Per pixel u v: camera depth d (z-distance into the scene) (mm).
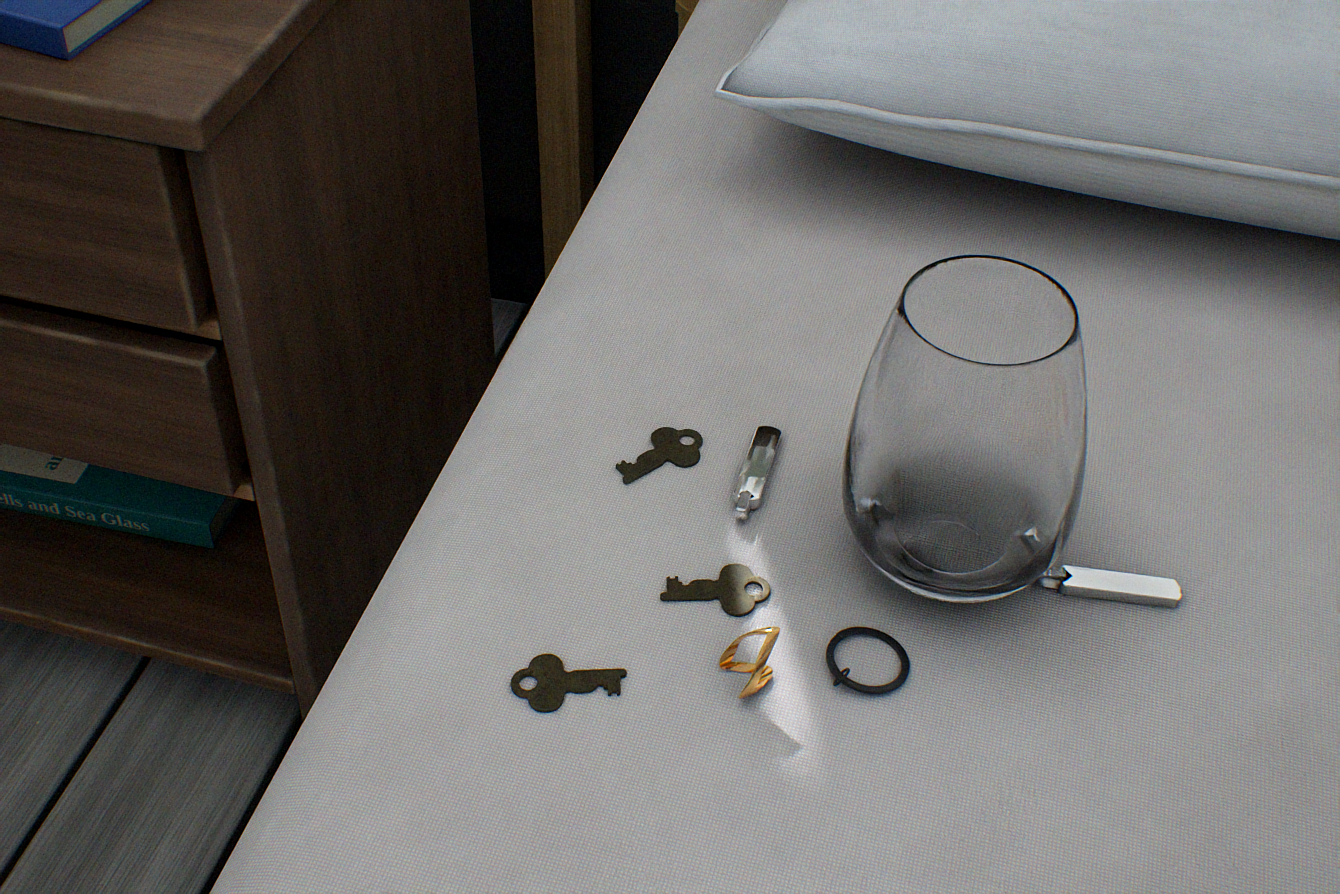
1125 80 703
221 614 1234
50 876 1166
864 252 761
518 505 639
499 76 1463
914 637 588
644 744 554
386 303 1178
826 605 600
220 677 1299
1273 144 696
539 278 1619
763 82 747
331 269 1075
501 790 541
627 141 860
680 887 513
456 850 524
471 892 512
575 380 695
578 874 517
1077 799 537
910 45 724
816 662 580
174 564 1272
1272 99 689
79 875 1166
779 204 791
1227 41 693
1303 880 514
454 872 518
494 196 1543
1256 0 696
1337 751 550
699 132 839
